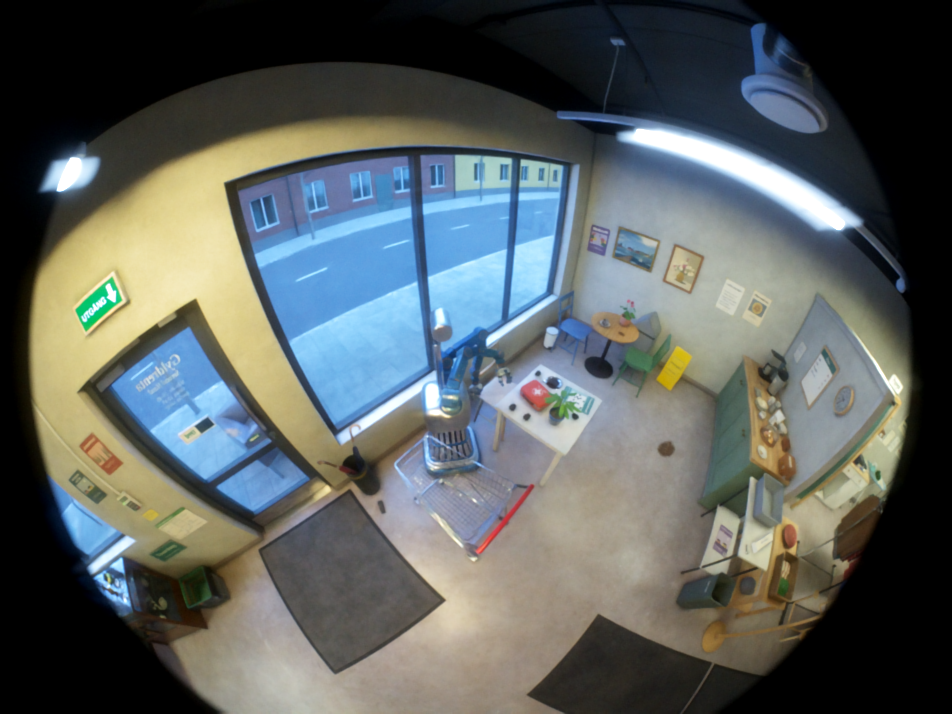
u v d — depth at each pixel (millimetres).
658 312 3165
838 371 699
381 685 738
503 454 2494
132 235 376
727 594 731
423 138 1235
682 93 1031
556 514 1981
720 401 2590
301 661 731
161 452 781
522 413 2003
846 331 630
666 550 1512
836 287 893
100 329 335
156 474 692
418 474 2310
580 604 1310
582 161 2600
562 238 3325
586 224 3361
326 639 976
